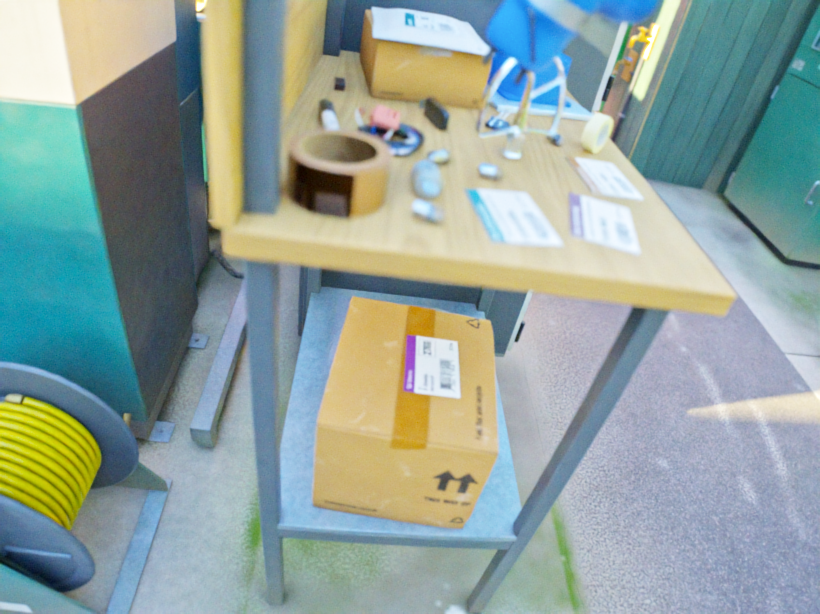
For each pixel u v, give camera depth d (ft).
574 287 1.623
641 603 3.737
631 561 4.007
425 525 2.796
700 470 4.866
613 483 4.596
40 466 2.670
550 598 3.679
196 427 3.930
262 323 1.794
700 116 9.960
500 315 4.789
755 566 4.112
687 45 9.101
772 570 4.101
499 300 4.681
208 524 3.675
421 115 2.464
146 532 3.509
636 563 3.999
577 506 4.349
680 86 9.575
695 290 1.652
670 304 1.682
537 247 1.666
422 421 2.445
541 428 4.975
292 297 5.848
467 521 2.857
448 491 2.569
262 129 1.375
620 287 1.630
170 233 3.979
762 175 9.423
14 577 2.505
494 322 4.838
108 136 2.758
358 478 2.551
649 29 9.922
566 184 2.116
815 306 7.905
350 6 3.160
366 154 1.736
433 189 1.734
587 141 2.423
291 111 2.205
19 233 2.803
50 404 2.945
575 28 1.575
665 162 10.575
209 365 4.863
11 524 2.414
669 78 9.485
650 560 4.036
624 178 2.283
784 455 5.196
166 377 4.432
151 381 3.895
